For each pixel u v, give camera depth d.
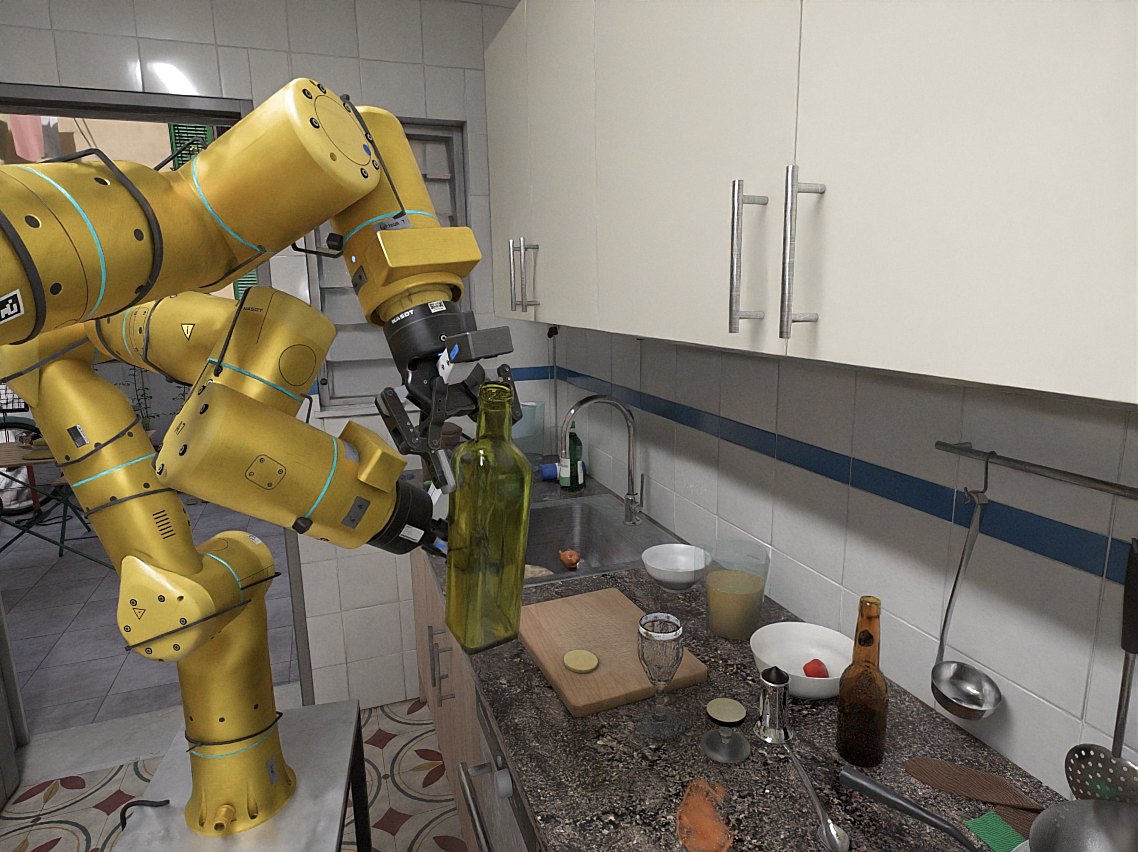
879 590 1.109
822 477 1.215
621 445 2.045
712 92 0.847
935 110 0.551
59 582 3.710
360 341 2.422
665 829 0.800
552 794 0.858
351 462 0.648
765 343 0.789
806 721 0.992
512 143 1.679
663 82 0.959
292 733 1.229
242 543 1.022
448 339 0.577
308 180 0.543
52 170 0.433
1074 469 0.800
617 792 0.859
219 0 1.991
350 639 2.469
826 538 1.219
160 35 1.956
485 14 2.253
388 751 2.303
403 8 2.165
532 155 1.540
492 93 1.814
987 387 0.583
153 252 0.477
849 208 0.648
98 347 0.821
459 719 1.641
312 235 2.267
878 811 0.821
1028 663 0.875
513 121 1.656
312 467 0.613
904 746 0.935
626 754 0.929
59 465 0.858
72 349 0.853
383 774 2.194
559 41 1.322
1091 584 0.793
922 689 1.042
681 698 1.052
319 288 2.306
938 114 0.549
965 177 0.531
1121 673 0.771
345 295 2.396
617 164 1.123
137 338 0.750
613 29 1.094
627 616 1.271
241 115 2.067
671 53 0.932
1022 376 0.502
